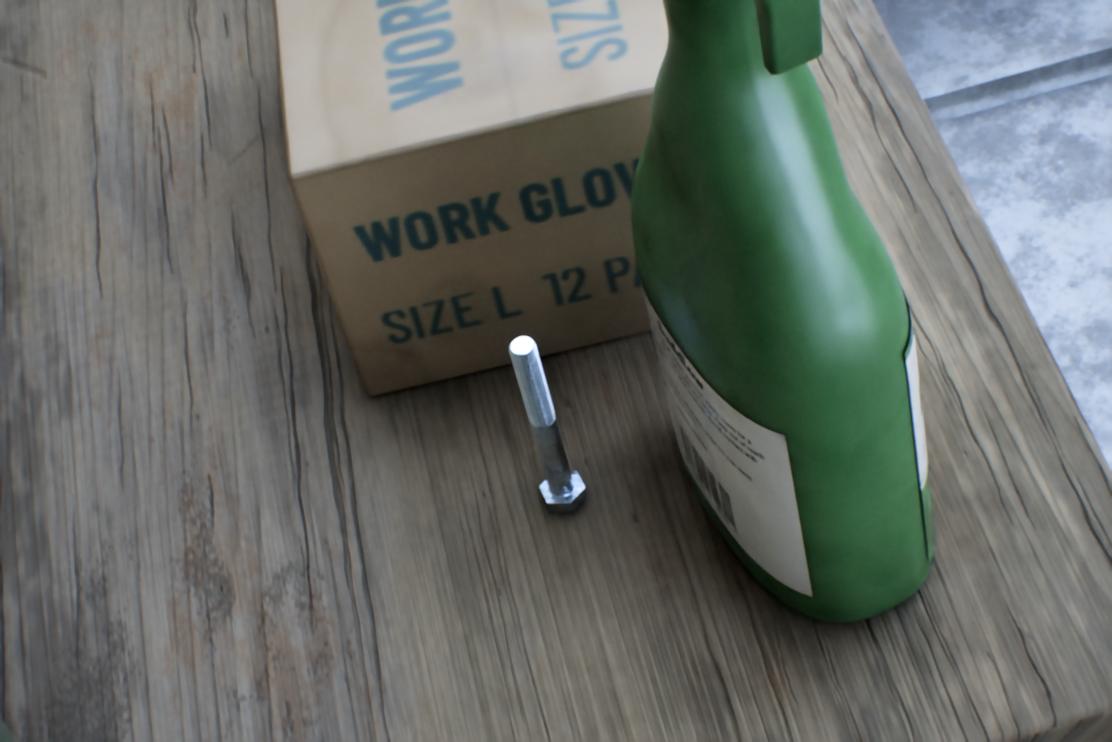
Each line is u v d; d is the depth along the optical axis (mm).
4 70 933
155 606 725
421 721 676
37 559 748
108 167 877
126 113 898
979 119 1495
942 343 737
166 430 776
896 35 1567
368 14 743
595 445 735
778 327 589
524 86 704
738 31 557
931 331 741
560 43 715
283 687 694
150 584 732
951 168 790
